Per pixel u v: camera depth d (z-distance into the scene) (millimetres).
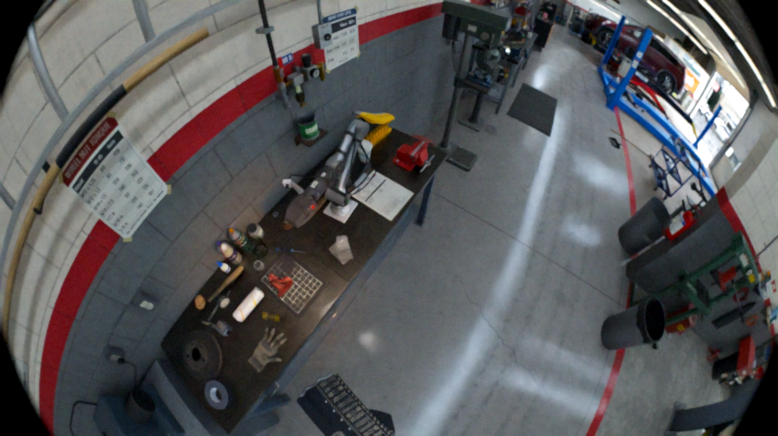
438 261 2107
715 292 958
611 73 5658
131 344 655
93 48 202
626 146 3271
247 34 670
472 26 1524
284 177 1308
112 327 543
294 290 1079
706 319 1138
